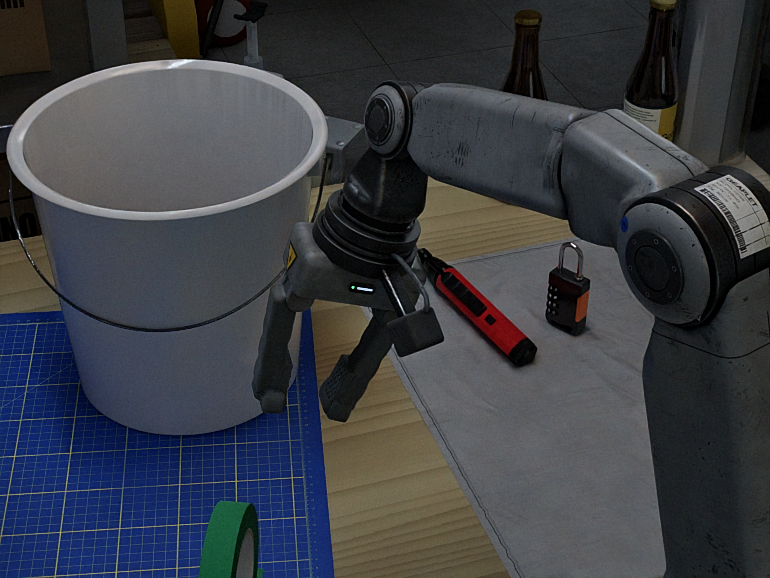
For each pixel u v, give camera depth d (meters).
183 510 1.228
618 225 0.706
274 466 1.274
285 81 1.314
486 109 0.790
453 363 1.400
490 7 4.096
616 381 1.379
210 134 1.378
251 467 1.273
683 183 0.685
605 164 0.706
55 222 1.189
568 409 1.345
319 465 1.276
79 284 1.219
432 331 0.871
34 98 1.569
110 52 1.507
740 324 0.670
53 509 1.227
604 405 1.350
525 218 1.618
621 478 1.268
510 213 1.626
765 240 0.672
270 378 0.963
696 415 0.708
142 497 1.240
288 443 1.300
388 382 1.376
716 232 0.659
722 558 0.730
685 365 0.702
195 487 1.251
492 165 0.787
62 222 1.180
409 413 1.339
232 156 1.384
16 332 1.431
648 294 0.690
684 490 0.737
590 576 1.172
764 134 3.504
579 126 0.722
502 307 1.477
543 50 3.872
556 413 1.340
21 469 1.268
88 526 1.211
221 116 1.365
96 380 1.297
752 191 0.679
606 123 0.723
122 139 1.363
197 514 1.224
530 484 1.261
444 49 3.871
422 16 4.042
